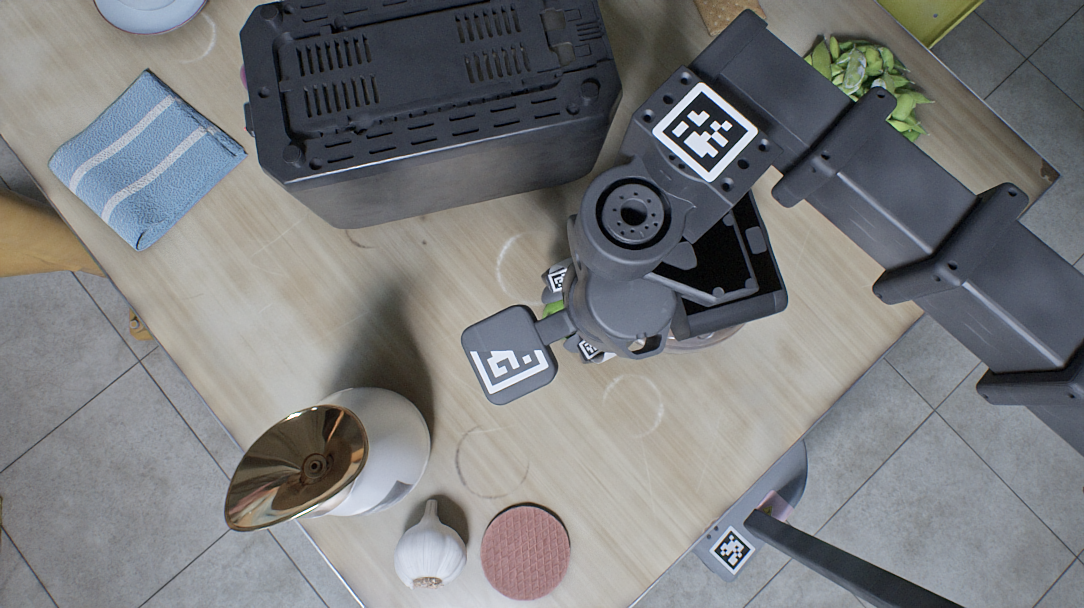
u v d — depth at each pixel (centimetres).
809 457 131.8
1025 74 150.3
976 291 24.4
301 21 48.3
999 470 132.0
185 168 62.5
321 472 40.4
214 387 59.2
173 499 127.7
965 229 24.4
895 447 132.5
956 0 112.0
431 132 46.7
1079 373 23.1
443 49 47.7
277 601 124.4
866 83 65.4
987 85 149.5
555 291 55.0
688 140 24.2
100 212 60.8
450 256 62.1
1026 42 152.0
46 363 132.6
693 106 24.5
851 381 60.4
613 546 57.1
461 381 59.7
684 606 125.6
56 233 91.3
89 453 129.2
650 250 25.7
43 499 127.2
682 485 58.2
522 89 47.3
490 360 38.9
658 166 25.0
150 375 132.6
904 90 64.3
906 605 65.9
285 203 62.8
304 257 61.8
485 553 56.1
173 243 61.8
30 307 134.8
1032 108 148.6
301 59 48.1
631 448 58.8
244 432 58.4
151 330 60.1
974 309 25.1
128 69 65.3
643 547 57.1
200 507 127.6
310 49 48.7
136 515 127.0
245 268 61.4
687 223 28.1
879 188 25.3
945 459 132.2
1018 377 25.8
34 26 66.1
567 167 57.0
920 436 133.0
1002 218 24.3
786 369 60.5
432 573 51.5
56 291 135.6
